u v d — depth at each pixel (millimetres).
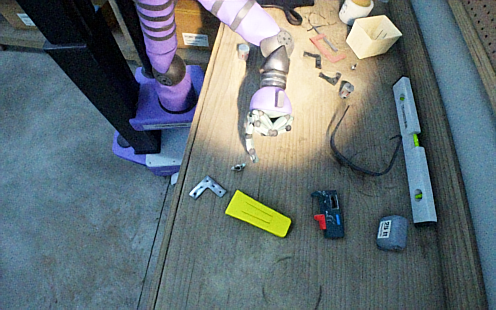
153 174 1411
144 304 1131
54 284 1116
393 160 555
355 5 761
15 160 1349
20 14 1437
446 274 490
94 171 1379
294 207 537
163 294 439
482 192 461
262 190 545
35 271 1128
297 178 566
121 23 1347
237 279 464
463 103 540
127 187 1362
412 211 559
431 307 473
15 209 1237
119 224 1274
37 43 1560
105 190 1341
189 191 527
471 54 499
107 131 1493
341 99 679
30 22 1499
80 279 1141
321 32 793
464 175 511
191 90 876
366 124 652
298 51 741
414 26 734
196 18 1470
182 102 865
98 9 614
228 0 433
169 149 1222
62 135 1448
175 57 745
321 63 730
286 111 485
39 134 1434
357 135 634
